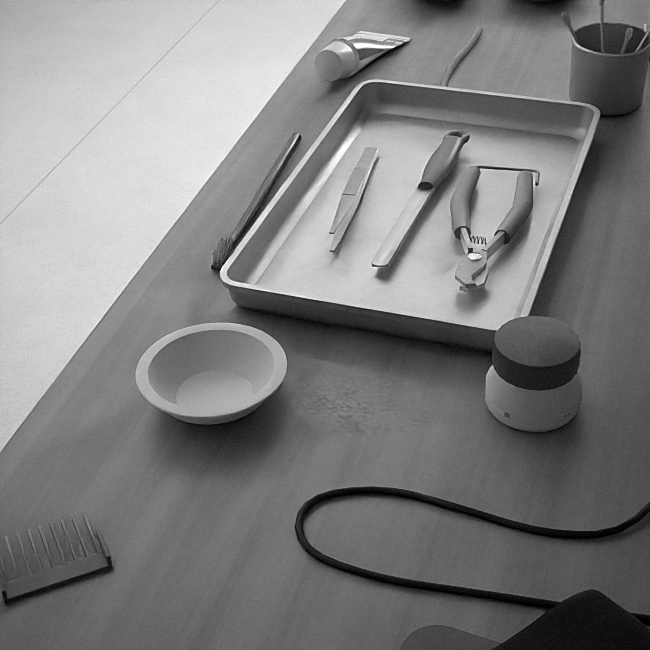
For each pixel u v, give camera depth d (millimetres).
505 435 600
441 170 789
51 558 543
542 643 487
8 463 599
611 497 563
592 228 751
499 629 504
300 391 634
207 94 2874
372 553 541
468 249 713
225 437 608
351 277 716
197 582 531
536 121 855
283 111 897
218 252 725
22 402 1975
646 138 842
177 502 572
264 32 3160
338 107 899
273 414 620
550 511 557
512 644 490
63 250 2343
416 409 619
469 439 599
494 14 1030
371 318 662
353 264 727
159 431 613
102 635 510
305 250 742
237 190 806
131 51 3097
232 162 837
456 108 871
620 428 601
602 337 661
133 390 641
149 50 3097
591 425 604
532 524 551
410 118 878
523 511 558
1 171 2611
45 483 586
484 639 497
